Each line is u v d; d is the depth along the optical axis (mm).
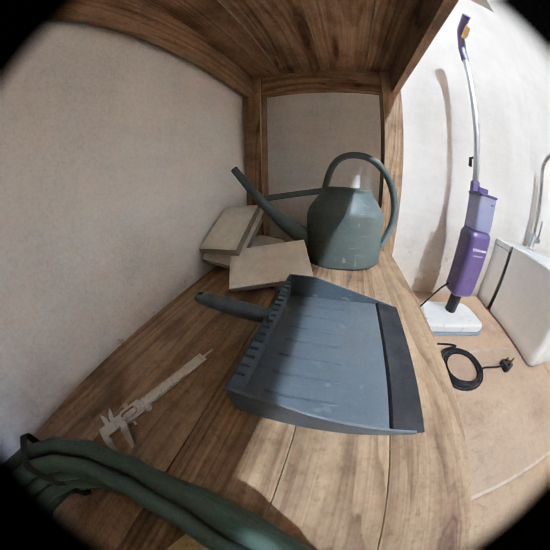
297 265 406
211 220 504
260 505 76
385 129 443
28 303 91
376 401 167
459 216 572
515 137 295
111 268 236
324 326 293
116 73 124
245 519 51
